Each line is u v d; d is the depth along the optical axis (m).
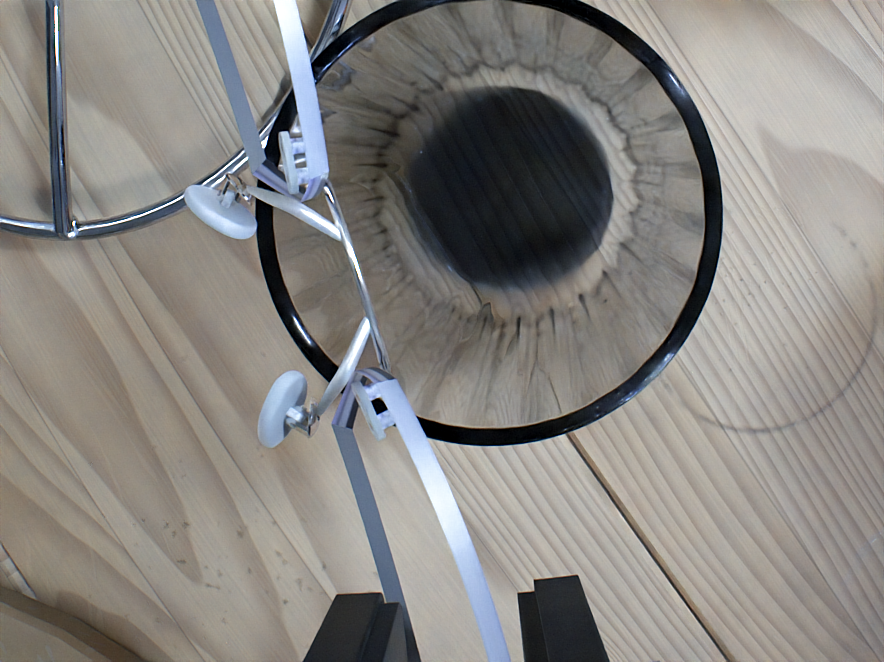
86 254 0.234
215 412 0.227
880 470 0.215
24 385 0.230
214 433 0.226
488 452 0.222
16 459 0.228
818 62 0.229
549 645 0.075
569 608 0.085
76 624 0.216
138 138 0.236
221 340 0.229
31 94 0.240
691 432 0.219
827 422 0.217
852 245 0.223
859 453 0.216
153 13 0.240
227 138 0.235
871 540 0.212
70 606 0.222
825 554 0.213
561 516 0.218
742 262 0.224
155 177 0.235
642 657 0.212
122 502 0.225
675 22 0.232
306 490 0.223
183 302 0.231
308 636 0.218
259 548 0.221
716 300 0.223
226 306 0.230
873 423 0.217
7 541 0.225
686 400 0.220
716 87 0.229
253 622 0.219
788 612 0.211
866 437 0.216
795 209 0.225
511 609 0.216
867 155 0.225
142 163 0.236
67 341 0.231
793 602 0.212
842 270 0.222
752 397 0.219
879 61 0.228
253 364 0.228
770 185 0.226
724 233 0.225
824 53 0.229
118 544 0.223
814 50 0.229
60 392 0.229
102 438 0.227
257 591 0.220
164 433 0.227
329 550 0.220
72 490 0.226
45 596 0.222
